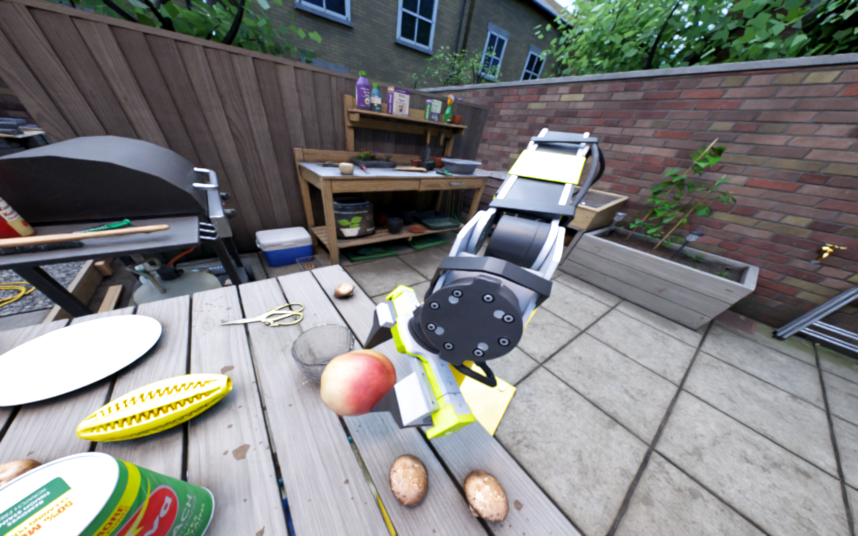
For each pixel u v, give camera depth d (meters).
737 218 1.682
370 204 1.733
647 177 1.976
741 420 1.037
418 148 2.085
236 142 1.410
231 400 0.335
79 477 0.149
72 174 0.568
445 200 2.669
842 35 1.261
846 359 1.471
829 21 1.318
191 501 0.212
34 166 0.532
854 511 0.790
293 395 0.350
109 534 0.145
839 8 1.329
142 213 0.676
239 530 0.231
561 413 0.982
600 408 1.022
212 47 1.146
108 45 0.999
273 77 1.323
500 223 0.198
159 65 1.101
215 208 0.843
